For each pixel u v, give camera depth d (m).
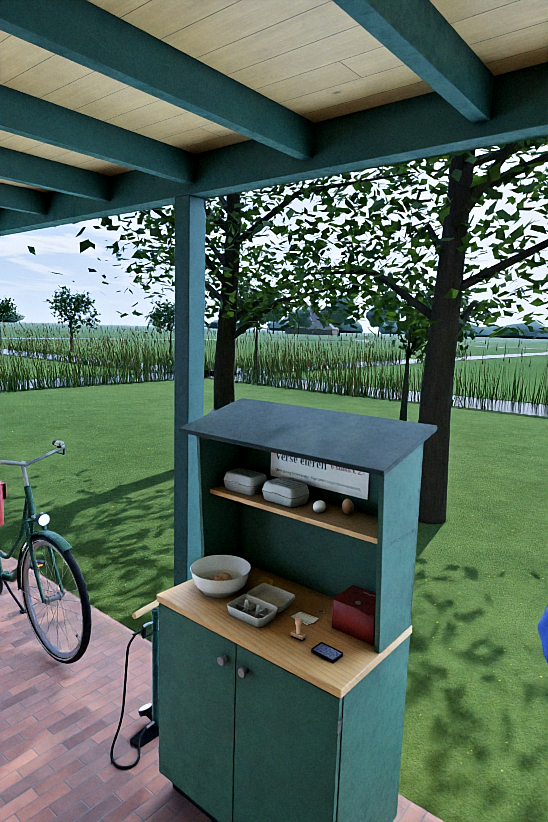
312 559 2.066
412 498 1.734
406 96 1.677
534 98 1.464
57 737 2.436
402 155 1.741
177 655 1.969
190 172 2.288
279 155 2.018
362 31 1.321
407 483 1.691
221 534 2.212
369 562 1.904
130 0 1.224
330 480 1.970
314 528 2.045
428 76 1.286
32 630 3.274
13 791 2.149
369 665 1.624
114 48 1.293
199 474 2.087
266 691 1.696
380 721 1.747
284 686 1.645
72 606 3.565
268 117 1.726
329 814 1.580
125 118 1.927
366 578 1.919
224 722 1.839
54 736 2.441
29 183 2.400
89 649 3.101
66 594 3.720
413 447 1.623
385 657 1.718
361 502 1.902
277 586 2.010
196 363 2.488
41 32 1.159
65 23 1.196
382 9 1.049
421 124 1.667
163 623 2.005
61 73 1.594
